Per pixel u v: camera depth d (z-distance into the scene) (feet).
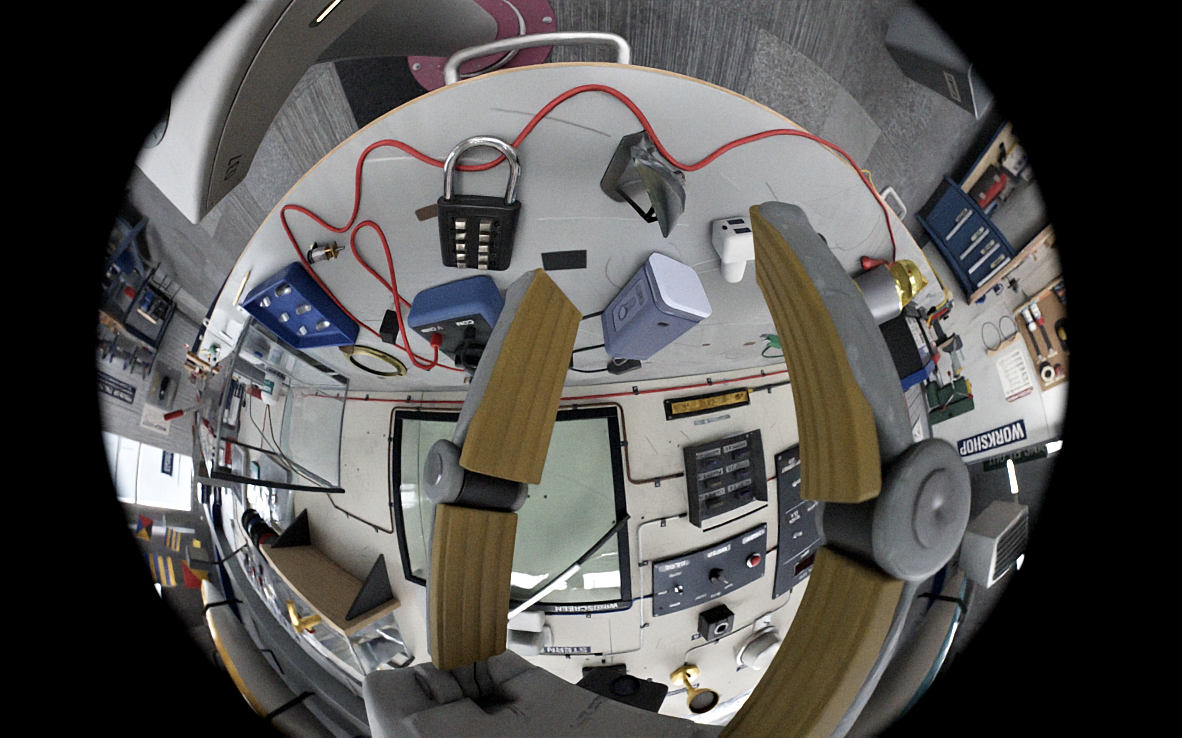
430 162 0.262
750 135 0.230
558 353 0.234
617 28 0.697
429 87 0.976
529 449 0.183
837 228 0.356
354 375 1.116
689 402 1.352
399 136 0.197
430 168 0.280
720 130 0.240
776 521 0.981
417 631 0.543
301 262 0.314
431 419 1.198
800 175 0.267
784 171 0.275
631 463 1.258
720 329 0.933
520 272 0.582
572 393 1.442
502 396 0.168
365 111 0.877
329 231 0.293
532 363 0.199
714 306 0.772
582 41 0.181
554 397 0.218
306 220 0.228
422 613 0.627
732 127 0.227
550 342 0.224
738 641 0.500
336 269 0.401
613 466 1.110
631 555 1.006
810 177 0.259
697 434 1.314
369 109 0.886
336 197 0.233
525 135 0.263
